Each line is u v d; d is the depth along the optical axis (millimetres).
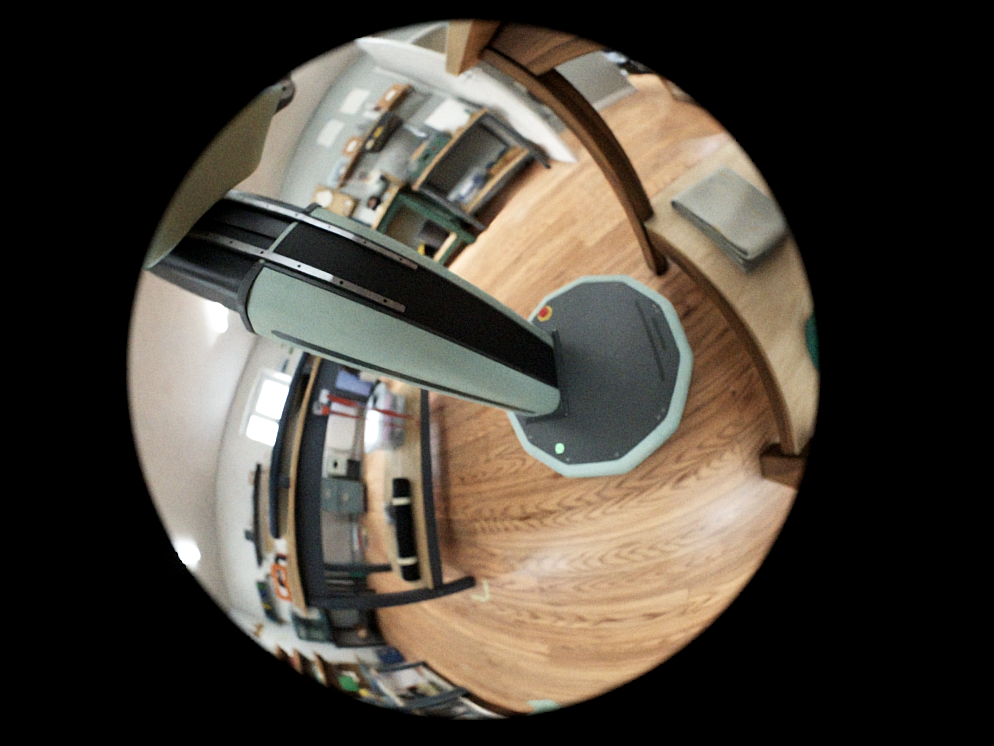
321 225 196
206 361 998
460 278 355
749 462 158
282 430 595
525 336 434
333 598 330
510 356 377
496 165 1223
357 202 1635
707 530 189
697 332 383
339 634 801
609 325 421
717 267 199
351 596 390
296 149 810
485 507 837
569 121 198
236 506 1148
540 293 965
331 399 797
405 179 1576
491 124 1135
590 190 820
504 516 745
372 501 2053
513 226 1344
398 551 701
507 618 479
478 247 1688
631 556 333
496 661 324
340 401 820
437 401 1437
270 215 147
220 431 1388
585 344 463
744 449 187
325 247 201
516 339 408
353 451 2957
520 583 546
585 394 431
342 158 1162
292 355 2906
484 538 772
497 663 311
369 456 2515
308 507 510
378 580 1483
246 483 1461
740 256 131
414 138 1198
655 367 316
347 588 1556
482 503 858
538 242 1075
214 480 1018
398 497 853
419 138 1209
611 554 384
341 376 2844
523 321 450
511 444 851
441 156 1083
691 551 194
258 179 659
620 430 344
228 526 857
